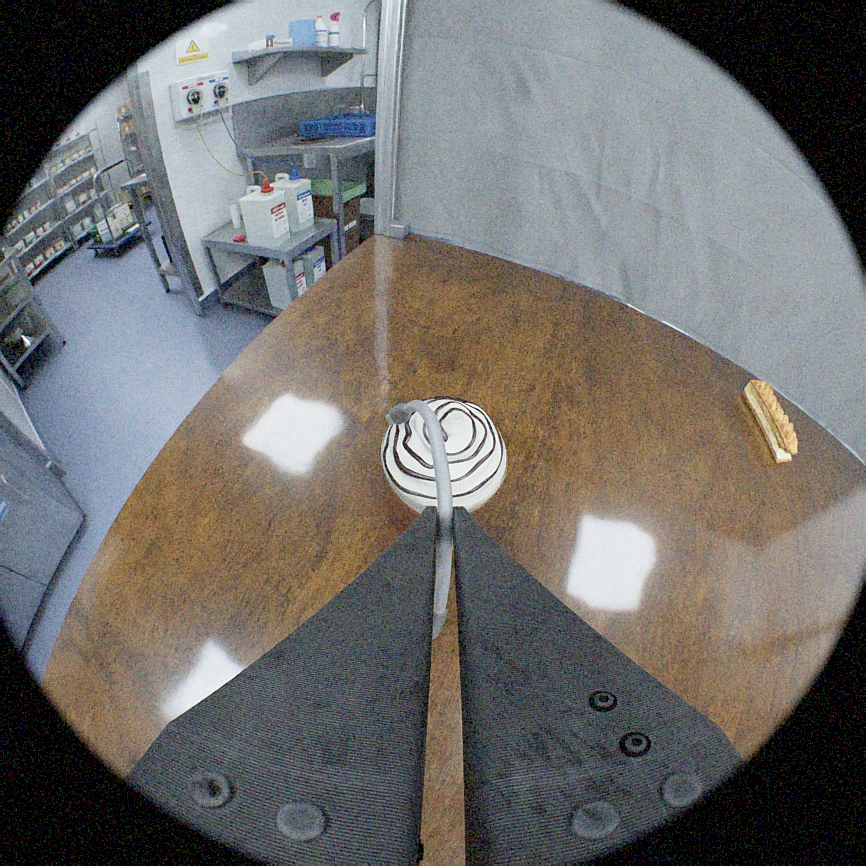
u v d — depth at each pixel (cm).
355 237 191.0
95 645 18.0
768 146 20.3
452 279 51.7
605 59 24.2
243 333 169.0
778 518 31.1
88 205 268.1
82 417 128.9
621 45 21.0
